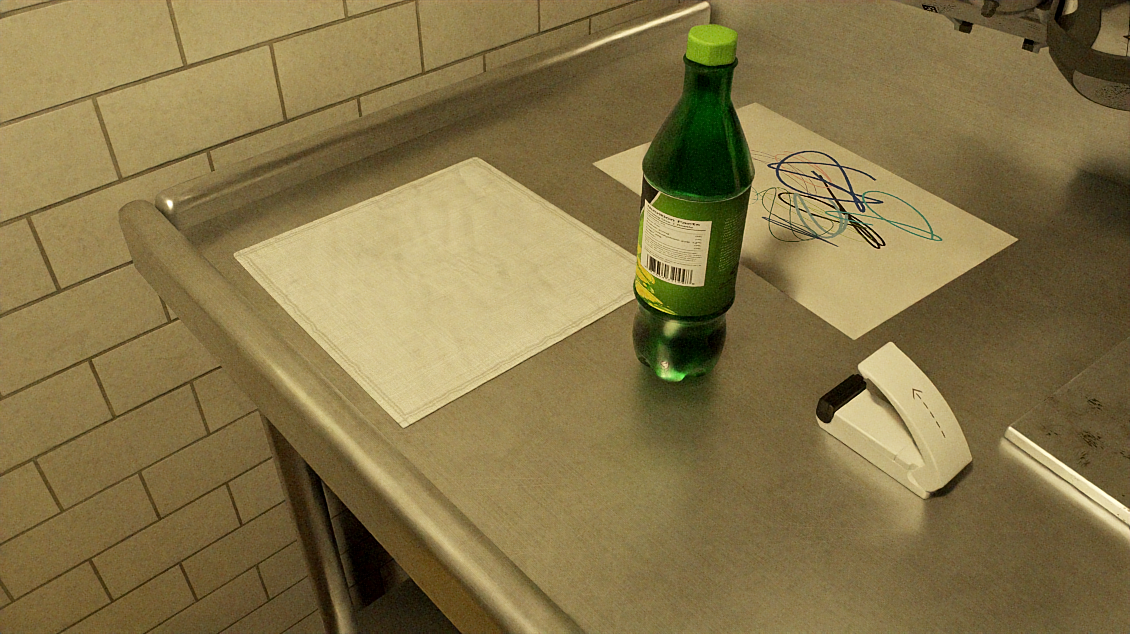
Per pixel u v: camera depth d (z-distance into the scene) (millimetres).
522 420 566
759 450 549
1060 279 688
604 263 694
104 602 924
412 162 809
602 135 852
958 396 587
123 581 928
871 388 592
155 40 688
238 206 749
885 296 668
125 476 867
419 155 819
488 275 680
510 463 539
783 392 588
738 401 582
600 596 470
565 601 467
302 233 720
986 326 643
